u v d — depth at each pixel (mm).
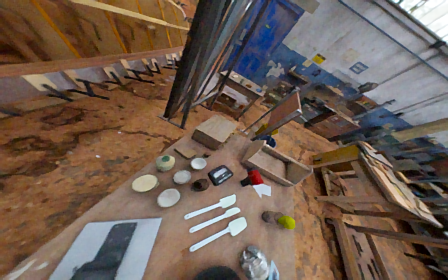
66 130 1068
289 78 3127
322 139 3529
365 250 1363
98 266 285
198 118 1886
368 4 1919
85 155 1012
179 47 1806
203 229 476
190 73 1049
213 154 734
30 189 781
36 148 918
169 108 1409
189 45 785
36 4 620
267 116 3004
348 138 3739
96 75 908
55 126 1057
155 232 409
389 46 2181
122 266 339
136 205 441
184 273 383
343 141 3876
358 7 1970
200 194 555
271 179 792
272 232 577
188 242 434
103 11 876
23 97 655
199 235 459
